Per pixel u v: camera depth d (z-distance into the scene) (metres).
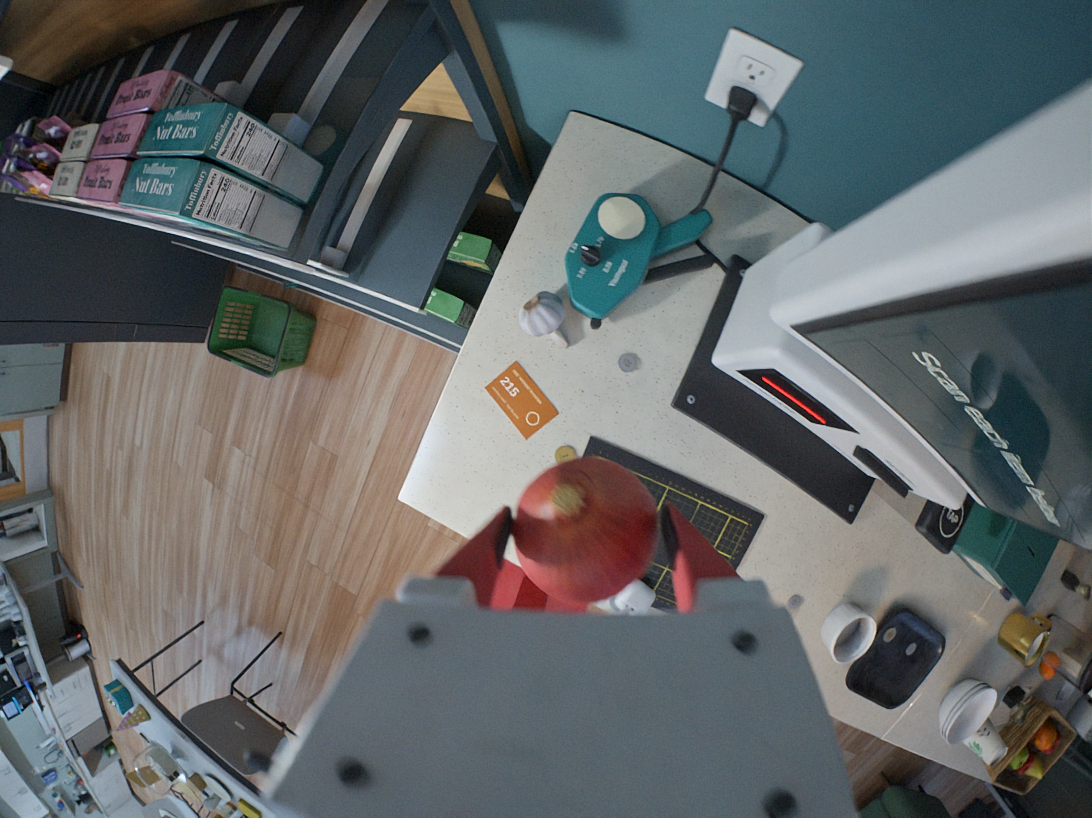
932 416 0.152
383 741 0.077
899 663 0.371
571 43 0.284
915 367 0.131
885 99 0.119
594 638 0.095
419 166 0.553
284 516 1.852
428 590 0.131
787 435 0.406
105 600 2.859
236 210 0.243
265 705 2.261
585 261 0.414
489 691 0.087
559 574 0.165
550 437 0.518
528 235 0.476
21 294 0.796
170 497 2.144
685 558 0.132
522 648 0.097
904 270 0.091
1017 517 0.120
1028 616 0.232
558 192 0.451
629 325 0.461
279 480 1.822
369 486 1.675
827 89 0.156
